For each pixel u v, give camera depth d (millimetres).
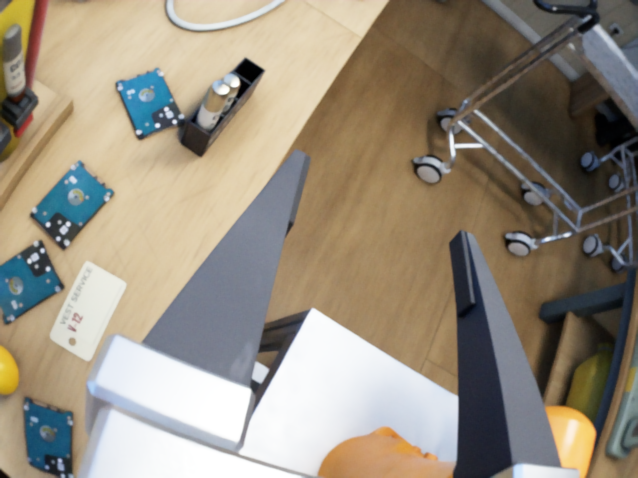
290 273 1591
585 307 1740
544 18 2392
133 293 555
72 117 576
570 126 2501
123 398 61
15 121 410
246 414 69
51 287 508
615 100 1245
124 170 590
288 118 707
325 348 695
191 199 616
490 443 96
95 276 539
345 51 788
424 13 2242
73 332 510
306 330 692
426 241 1842
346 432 671
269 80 712
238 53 704
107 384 61
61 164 556
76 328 513
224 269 92
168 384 66
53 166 550
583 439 359
